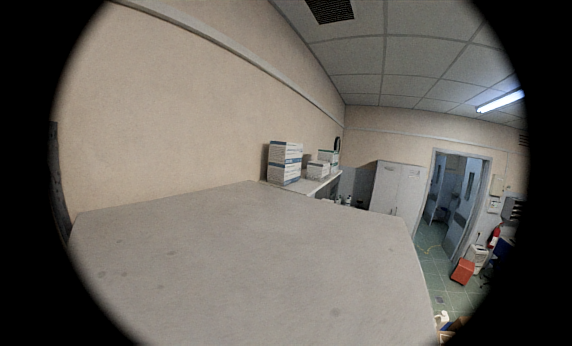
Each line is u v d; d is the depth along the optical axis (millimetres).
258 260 191
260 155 745
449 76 795
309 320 101
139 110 273
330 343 74
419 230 2844
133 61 222
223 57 463
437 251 1923
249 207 370
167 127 352
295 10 630
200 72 405
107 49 153
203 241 209
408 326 71
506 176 934
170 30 274
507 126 920
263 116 722
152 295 86
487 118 1100
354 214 372
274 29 661
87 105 152
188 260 159
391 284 137
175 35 293
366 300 120
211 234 233
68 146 123
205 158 484
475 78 618
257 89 653
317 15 694
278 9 625
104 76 171
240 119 599
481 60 425
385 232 275
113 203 227
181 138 397
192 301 100
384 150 2226
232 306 109
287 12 651
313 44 966
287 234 270
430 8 342
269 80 713
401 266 167
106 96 189
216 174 533
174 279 120
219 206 349
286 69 825
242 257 192
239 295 126
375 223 318
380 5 465
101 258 87
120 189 246
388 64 1004
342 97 2158
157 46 262
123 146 249
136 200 285
